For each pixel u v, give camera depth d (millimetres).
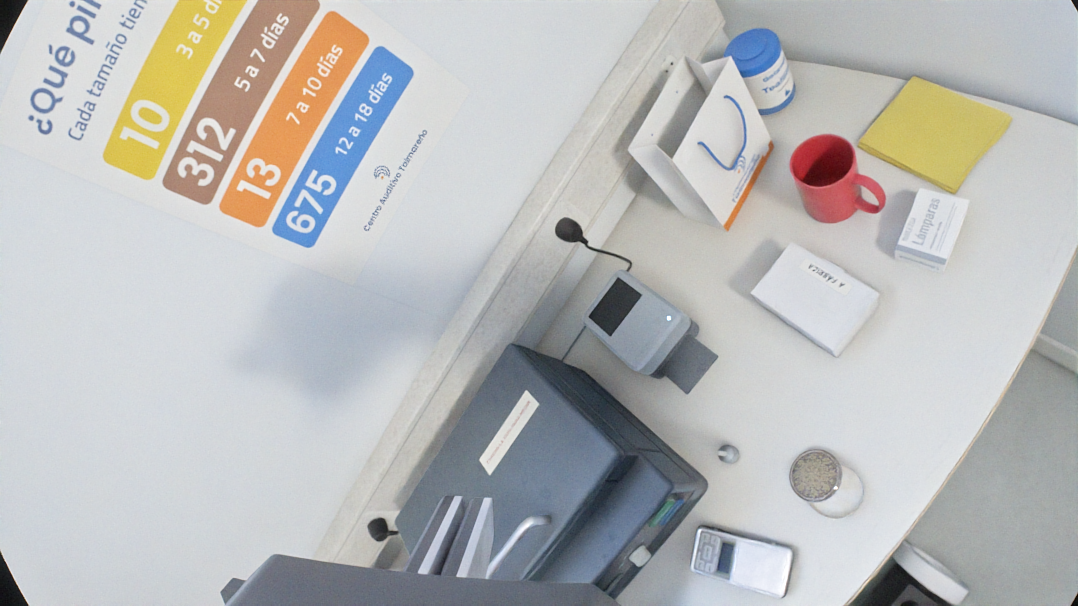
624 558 486
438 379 666
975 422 387
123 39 307
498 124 583
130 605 556
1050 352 851
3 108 265
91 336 398
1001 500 862
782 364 547
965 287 431
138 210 383
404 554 884
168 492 530
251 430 573
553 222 650
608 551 476
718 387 593
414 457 715
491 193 628
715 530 518
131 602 556
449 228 616
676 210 729
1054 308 724
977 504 897
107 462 459
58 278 355
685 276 680
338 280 555
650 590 554
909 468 417
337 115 461
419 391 684
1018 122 423
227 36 361
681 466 540
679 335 599
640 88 625
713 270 653
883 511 420
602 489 477
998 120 434
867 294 466
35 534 421
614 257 782
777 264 548
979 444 939
